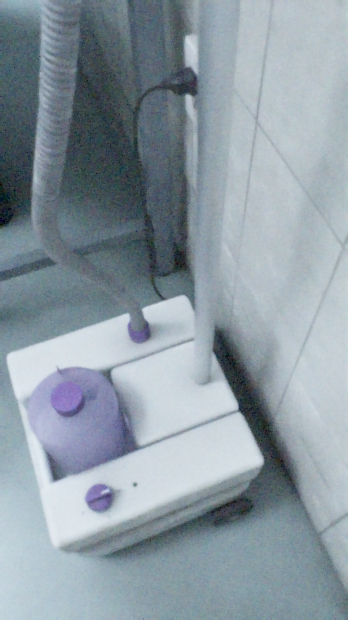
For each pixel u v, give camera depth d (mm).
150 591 905
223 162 465
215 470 812
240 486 887
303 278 646
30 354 916
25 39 1719
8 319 1182
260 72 576
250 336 942
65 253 621
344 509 775
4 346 1148
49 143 409
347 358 605
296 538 947
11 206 1353
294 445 905
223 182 488
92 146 1463
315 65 473
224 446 831
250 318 906
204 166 467
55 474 899
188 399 872
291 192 601
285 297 723
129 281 1232
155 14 708
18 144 1469
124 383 887
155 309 960
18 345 1149
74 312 1190
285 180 605
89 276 712
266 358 895
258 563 926
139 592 905
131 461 820
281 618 884
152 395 876
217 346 1144
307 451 849
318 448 795
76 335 934
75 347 922
